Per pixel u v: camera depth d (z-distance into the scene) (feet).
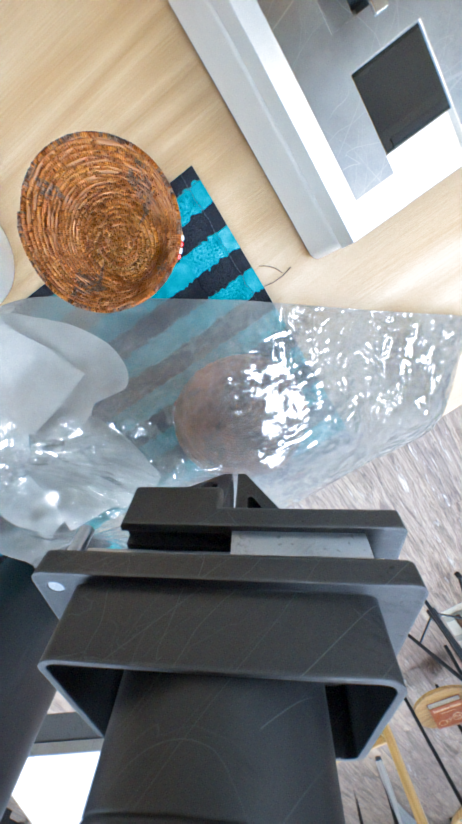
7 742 0.538
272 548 0.289
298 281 0.721
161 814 0.167
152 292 0.580
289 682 0.227
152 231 0.664
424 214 0.680
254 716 0.201
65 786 1.501
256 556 0.274
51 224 0.590
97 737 1.470
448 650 4.788
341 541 0.291
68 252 0.632
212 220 0.666
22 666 0.620
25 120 0.615
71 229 0.637
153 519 0.317
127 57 0.587
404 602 0.256
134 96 0.606
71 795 1.529
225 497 0.378
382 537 0.298
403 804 6.514
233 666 0.215
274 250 0.699
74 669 0.271
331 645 0.222
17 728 0.562
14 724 0.560
